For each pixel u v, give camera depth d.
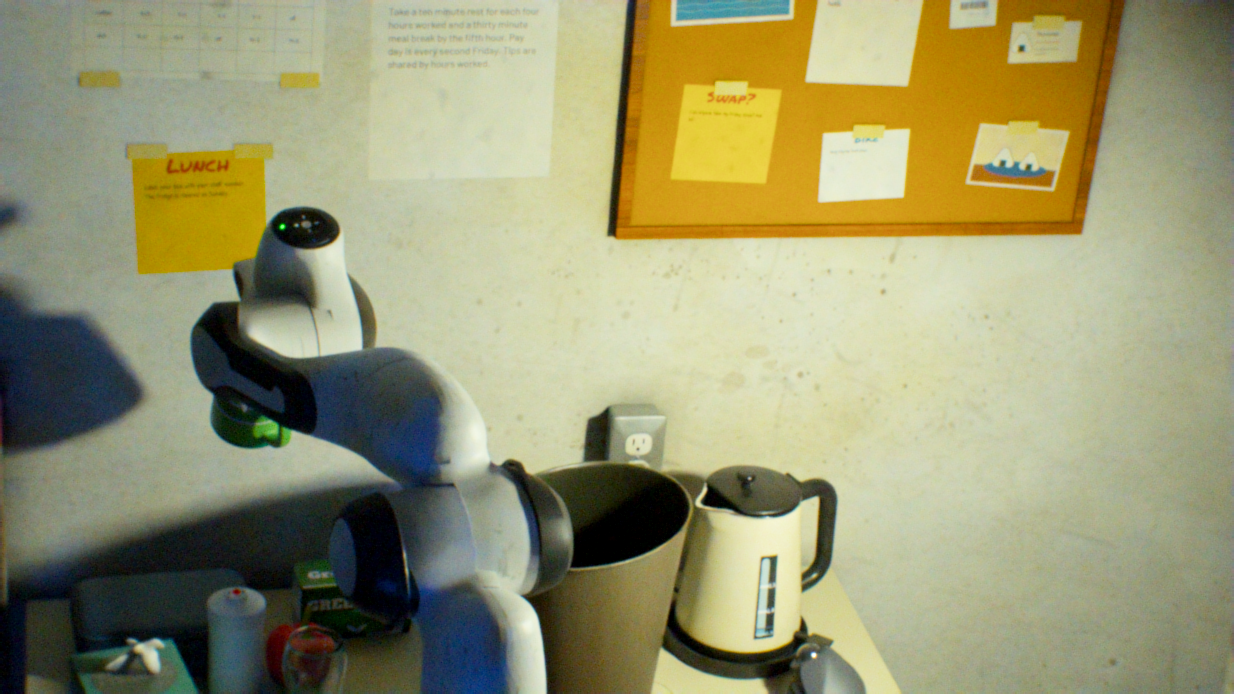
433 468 2.051
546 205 2.793
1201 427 3.151
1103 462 3.142
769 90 2.775
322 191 2.723
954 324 2.993
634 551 2.709
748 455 3.014
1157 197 2.973
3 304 2.700
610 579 2.493
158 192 2.679
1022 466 3.116
